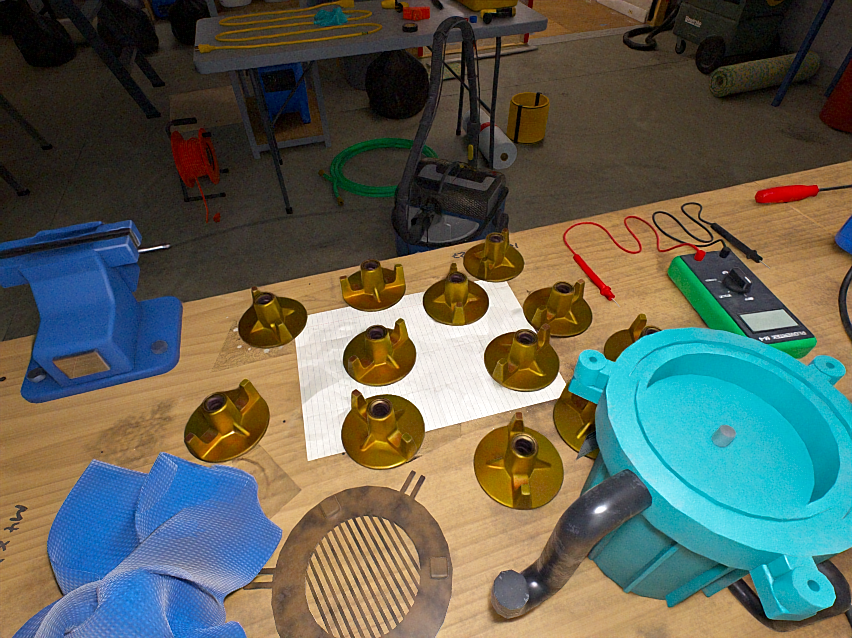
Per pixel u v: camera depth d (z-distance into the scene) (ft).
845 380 1.749
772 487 0.934
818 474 0.935
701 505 0.832
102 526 1.410
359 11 7.138
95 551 1.369
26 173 8.874
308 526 1.416
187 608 1.193
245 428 1.644
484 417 1.675
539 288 2.126
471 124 6.240
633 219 2.472
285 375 1.822
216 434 1.608
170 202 8.077
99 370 1.725
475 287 2.111
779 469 0.959
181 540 1.286
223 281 6.645
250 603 1.291
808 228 2.386
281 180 7.389
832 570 0.943
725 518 0.816
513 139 9.258
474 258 2.251
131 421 1.696
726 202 2.560
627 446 0.913
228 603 1.292
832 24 10.301
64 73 12.496
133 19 12.787
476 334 1.942
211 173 7.904
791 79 9.742
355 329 1.976
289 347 1.919
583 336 1.925
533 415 1.676
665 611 1.256
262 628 1.250
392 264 2.264
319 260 6.917
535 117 8.839
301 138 9.058
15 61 13.239
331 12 6.766
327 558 1.355
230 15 7.195
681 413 1.053
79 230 1.810
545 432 1.629
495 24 6.586
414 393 1.749
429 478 1.524
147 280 6.695
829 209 2.495
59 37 12.675
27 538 1.423
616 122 9.796
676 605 1.265
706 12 11.208
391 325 1.987
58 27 12.829
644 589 1.221
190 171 7.863
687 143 9.109
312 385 1.784
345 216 7.675
